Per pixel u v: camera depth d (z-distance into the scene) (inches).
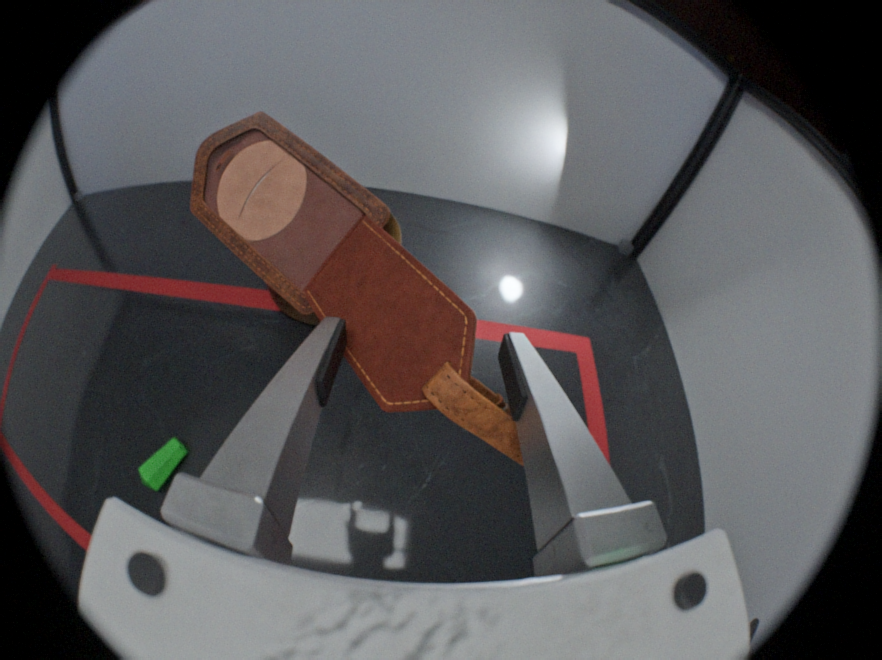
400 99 18.69
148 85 12.94
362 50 15.34
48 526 4.89
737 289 15.69
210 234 19.49
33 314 11.26
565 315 21.44
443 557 12.29
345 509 12.73
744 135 12.42
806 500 6.37
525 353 4.17
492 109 19.04
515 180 23.95
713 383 17.34
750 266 14.35
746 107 11.03
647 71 13.83
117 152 17.27
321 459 13.72
